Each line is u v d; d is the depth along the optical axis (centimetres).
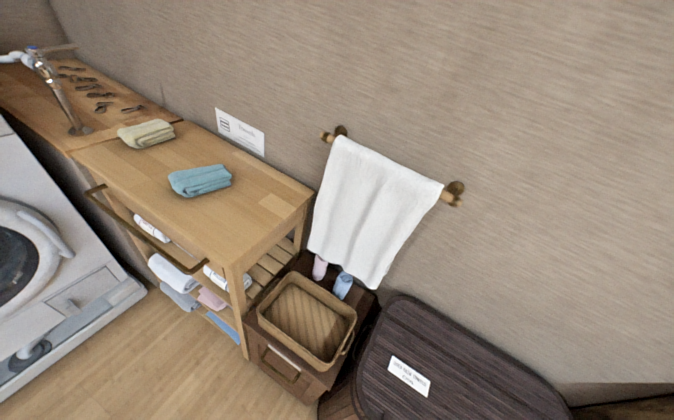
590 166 38.3
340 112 54.7
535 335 61.7
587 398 64.5
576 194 41.2
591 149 37.2
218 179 61.3
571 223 44.0
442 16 37.3
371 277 67.5
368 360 59.4
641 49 29.9
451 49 39.0
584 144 37.3
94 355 95.2
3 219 59.6
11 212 60.5
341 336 71.5
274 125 66.8
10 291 69.6
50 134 66.0
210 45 62.7
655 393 54.0
